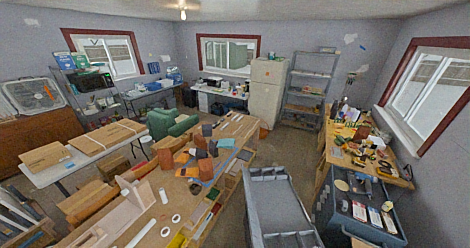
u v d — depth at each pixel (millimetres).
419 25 2149
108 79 3161
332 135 2196
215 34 4214
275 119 3824
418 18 2220
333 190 1351
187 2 1839
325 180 1697
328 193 1455
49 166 1699
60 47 2821
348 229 1185
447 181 1209
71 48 2935
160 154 1466
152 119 2810
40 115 2525
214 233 1824
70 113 2854
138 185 1093
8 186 1557
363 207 1215
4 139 2280
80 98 3242
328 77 3154
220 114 4612
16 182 2362
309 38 3304
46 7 2562
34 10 2479
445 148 1298
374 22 2764
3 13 2251
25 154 1665
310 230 946
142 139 2918
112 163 2390
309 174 2659
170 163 1518
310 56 3439
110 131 2237
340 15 2456
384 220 1137
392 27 2691
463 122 1210
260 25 3627
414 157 1528
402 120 2060
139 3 1987
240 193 2300
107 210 1185
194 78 5269
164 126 2726
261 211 1098
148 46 4242
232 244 1732
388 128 2216
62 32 2787
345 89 3409
